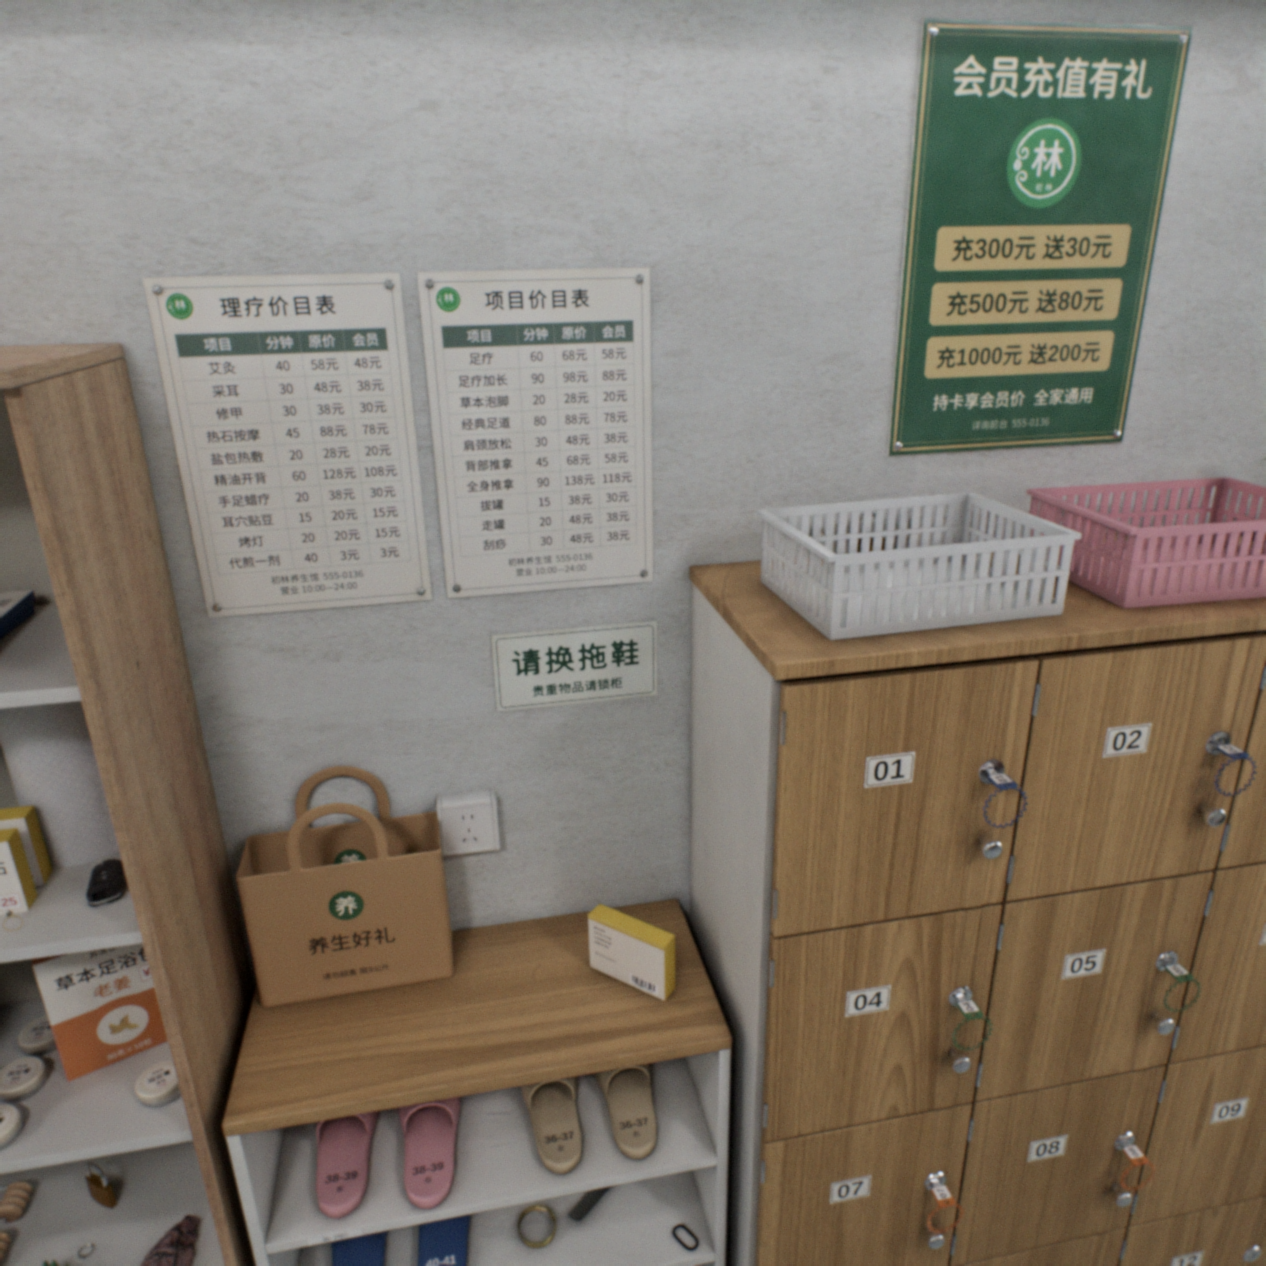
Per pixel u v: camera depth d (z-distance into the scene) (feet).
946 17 3.747
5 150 3.290
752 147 3.773
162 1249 4.205
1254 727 3.808
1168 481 4.327
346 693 4.242
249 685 4.139
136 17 3.233
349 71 3.411
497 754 4.501
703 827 4.556
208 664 4.070
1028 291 4.200
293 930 4.186
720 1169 4.368
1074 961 4.076
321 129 3.457
